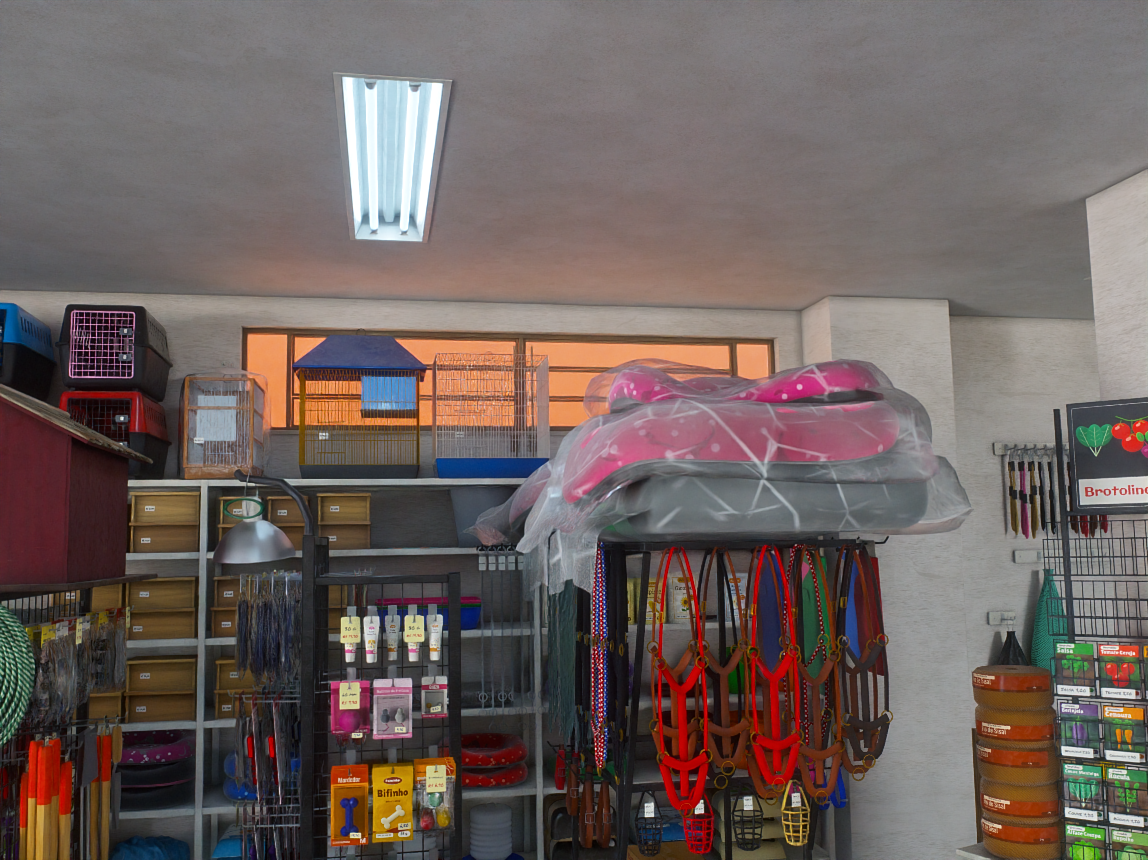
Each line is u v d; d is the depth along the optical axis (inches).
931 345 185.98
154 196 125.51
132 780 150.02
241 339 176.50
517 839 175.26
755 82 97.11
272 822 112.89
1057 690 111.92
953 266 164.60
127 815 149.13
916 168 120.47
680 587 169.43
